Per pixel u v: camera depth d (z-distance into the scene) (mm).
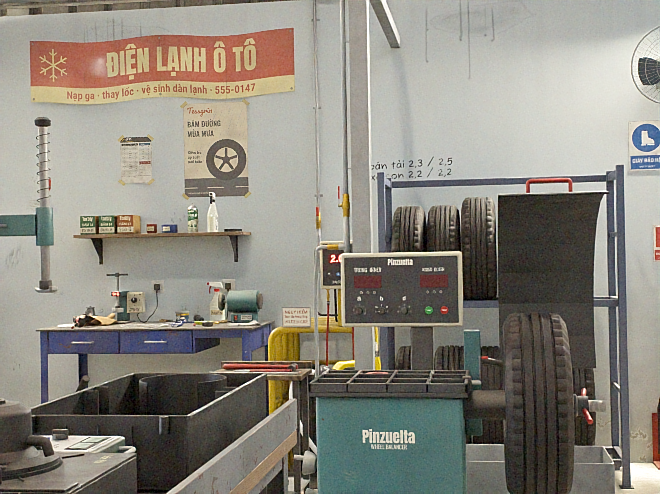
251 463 1845
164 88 6300
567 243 3606
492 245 5265
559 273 3672
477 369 3556
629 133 5849
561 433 3033
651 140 5829
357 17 4212
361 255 3563
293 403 2255
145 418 1687
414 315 3529
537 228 3566
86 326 5924
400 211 5527
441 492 3178
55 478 1276
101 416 1699
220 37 6238
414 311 3529
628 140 5850
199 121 6261
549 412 3033
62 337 5742
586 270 3653
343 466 3228
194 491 1486
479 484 3875
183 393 2277
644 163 5835
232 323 5857
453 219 5393
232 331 5596
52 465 1332
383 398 3209
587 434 5202
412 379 3287
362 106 4208
